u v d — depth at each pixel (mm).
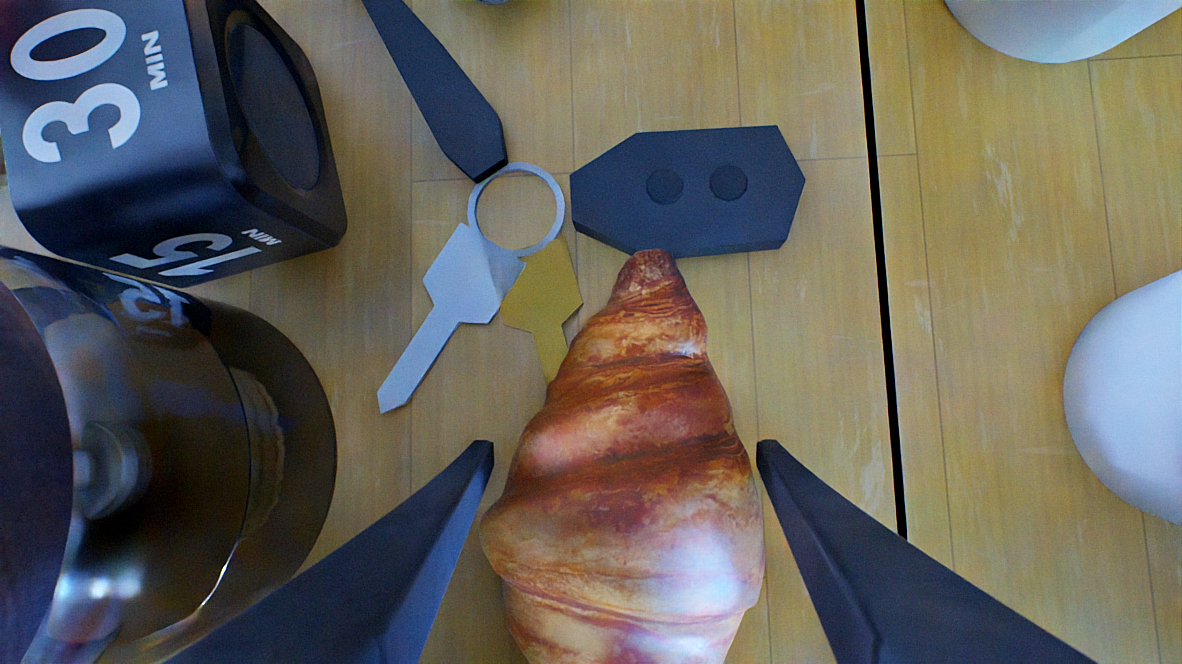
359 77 205
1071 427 177
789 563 180
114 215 144
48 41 145
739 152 182
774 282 188
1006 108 189
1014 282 184
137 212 144
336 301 197
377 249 198
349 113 203
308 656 86
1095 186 185
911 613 93
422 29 197
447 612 185
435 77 195
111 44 144
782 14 197
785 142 182
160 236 153
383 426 192
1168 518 162
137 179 141
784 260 189
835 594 105
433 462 190
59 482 99
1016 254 185
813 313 187
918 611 94
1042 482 177
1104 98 188
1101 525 175
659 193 182
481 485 154
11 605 94
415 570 108
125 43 144
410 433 191
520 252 192
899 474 183
